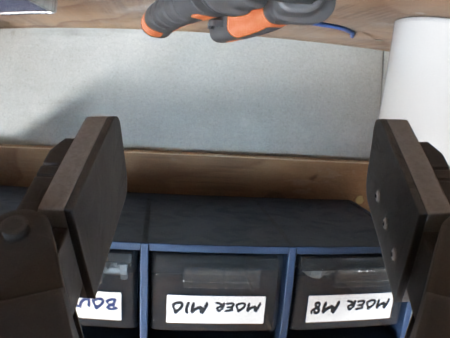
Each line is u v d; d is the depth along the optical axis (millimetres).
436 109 281
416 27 289
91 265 96
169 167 514
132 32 508
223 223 415
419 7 262
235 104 530
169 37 513
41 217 82
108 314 355
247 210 466
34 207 92
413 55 291
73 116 514
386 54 539
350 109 544
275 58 528
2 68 497
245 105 532
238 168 522
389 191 102
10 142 510
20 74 501
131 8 356
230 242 364
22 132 510
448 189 95
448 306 57
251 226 411
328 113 542
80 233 89
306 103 538
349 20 345
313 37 475
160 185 516
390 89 309
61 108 511
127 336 377
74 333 61
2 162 494
